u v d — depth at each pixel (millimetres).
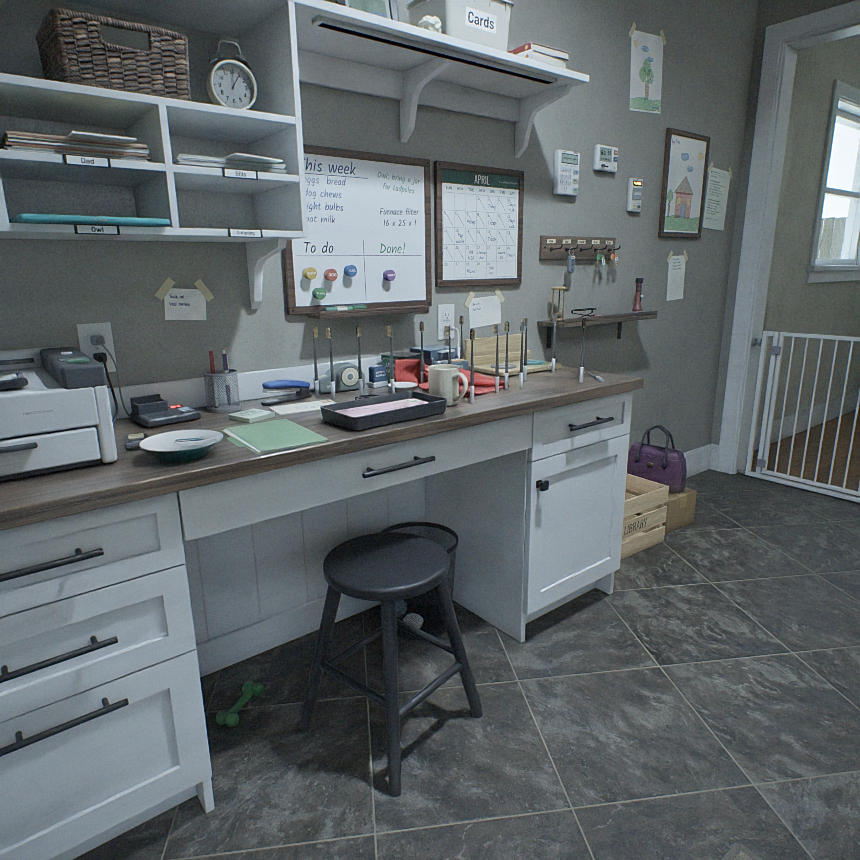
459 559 2008
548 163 2184
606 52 2259
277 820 1252
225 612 1720
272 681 1677
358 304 1778
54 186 1290
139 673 1103
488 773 1361
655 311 2544
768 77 2824
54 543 984
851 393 4596
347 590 1292
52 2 1236
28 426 1015
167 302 1479
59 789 1063
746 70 2866
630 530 2340
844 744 1429
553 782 1335
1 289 1274
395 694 1300
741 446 3265
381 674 1699
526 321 1818
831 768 1362
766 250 3015
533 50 1708
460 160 1941
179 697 1161
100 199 1346
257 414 1429
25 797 1031
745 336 3101
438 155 1886
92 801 1103
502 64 1672
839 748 1417
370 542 1493
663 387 2949
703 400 3218
